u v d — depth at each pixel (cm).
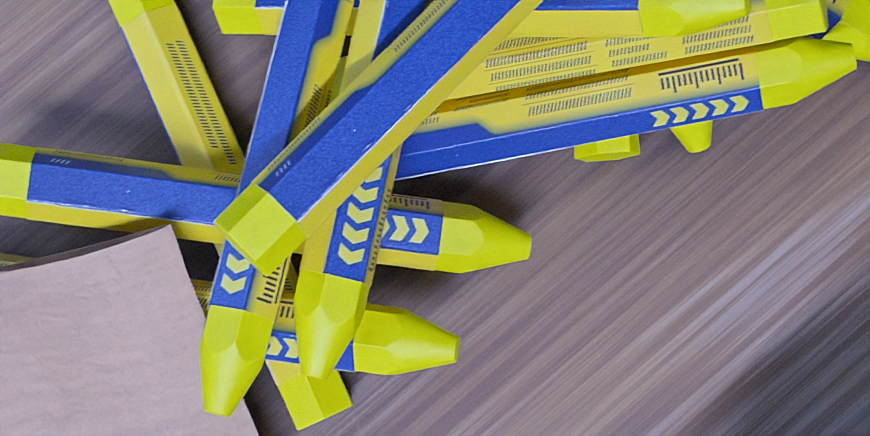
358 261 31.5
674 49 32.9
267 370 35.5
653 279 36.0
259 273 31.4
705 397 35.7
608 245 36.0
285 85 32.3
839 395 35.8
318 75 32.4
